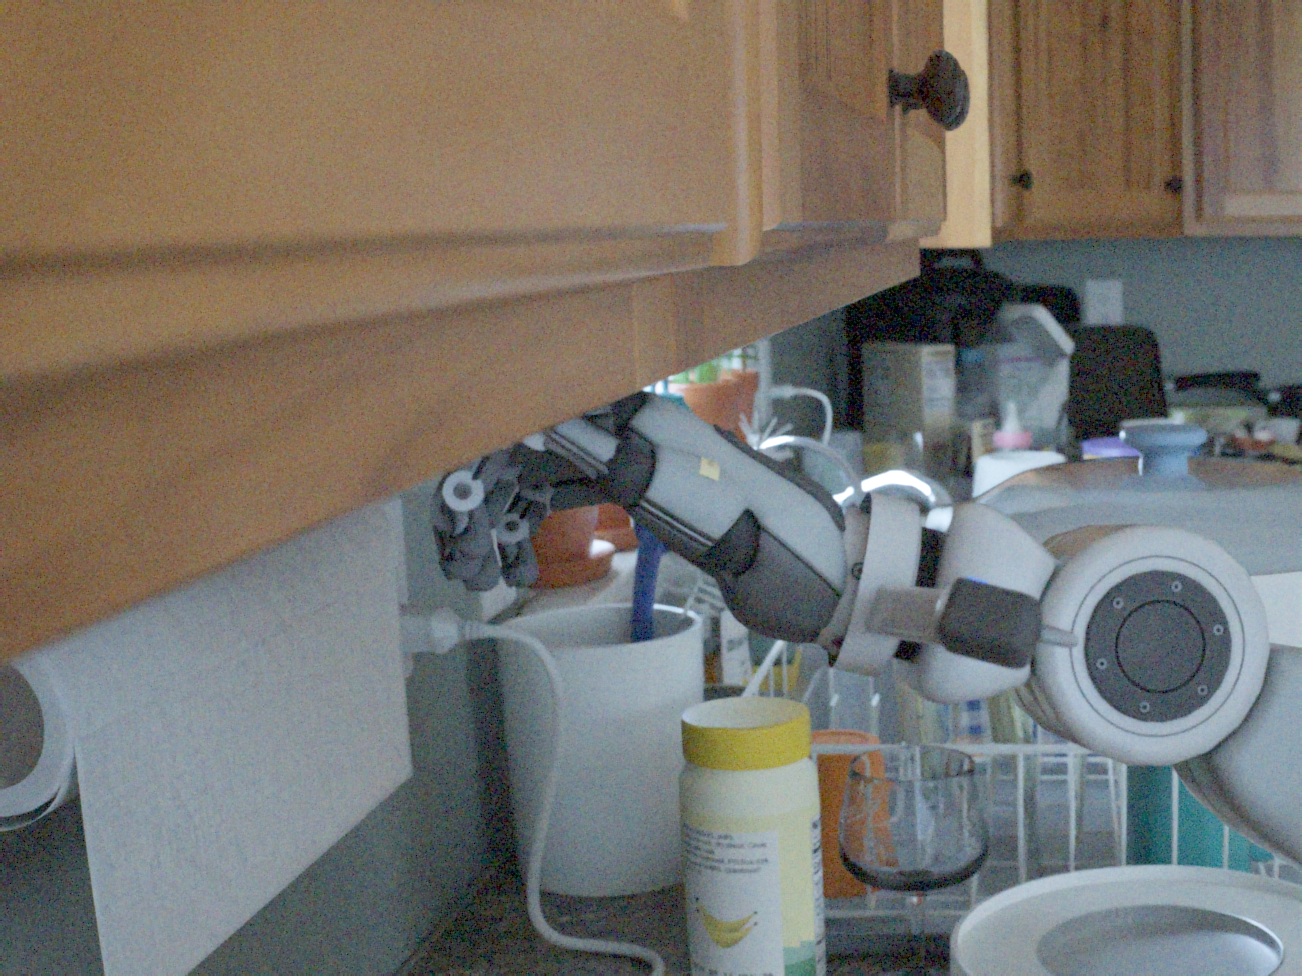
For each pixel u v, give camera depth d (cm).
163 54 13.8
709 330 47.7
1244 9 319.3
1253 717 44.0
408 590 110.1
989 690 43.0
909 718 120.8
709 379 203.3
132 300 14.2
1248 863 111.0
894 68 80.4
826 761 110.5
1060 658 42.8
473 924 114.2
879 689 184.0
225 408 19.4
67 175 12.3
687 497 41.6
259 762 62.4
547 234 25.4
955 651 38.3
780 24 46.3
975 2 234.1
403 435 25.1
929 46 108.3
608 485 41.1
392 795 106.4
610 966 107.6
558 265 27.3
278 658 64.3
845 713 182.5
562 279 27.9
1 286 12.2
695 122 35.4
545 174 25.0
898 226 84.7
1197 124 322.7
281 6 16.0
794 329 274.2
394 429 24.8
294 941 91.2
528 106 24.1
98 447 16.6
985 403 262.4
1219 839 108.8
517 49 23.5
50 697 49.2
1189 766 46.3
